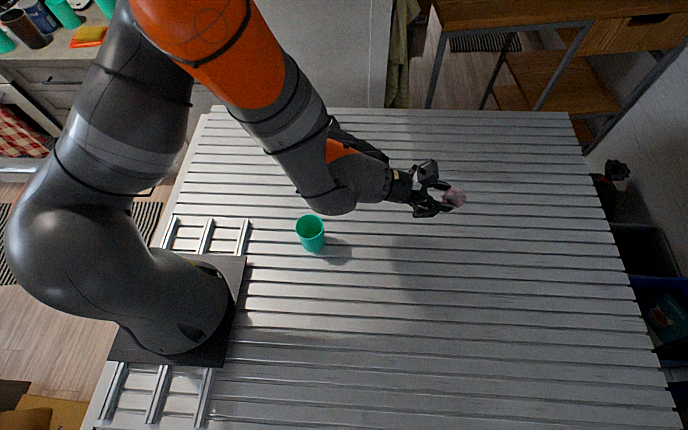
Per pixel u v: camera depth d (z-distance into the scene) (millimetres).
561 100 1695
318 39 1228
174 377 798
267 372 797
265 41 395
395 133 1161
